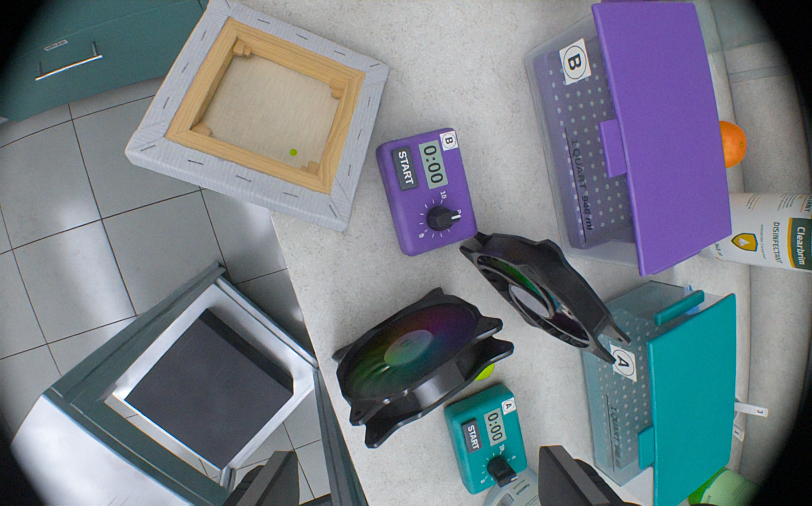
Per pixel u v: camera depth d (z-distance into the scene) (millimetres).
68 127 979
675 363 321
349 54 302
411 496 382
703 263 468
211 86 255
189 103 244
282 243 321
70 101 884
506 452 372
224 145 247
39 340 1009
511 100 365
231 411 952
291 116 289
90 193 1017
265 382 969
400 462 374
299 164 282
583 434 439
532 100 371
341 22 314
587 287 266
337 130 281
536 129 376
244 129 272
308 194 260
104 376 370
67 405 298
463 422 354
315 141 291
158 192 1071
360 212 336
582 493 92
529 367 404
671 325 343
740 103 448
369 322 349
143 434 353
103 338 1065
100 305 1055
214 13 265
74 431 291
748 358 528
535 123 375
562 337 341
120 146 1027
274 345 1065
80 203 1011
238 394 953
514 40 359
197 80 250
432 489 388
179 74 246
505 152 369
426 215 320
